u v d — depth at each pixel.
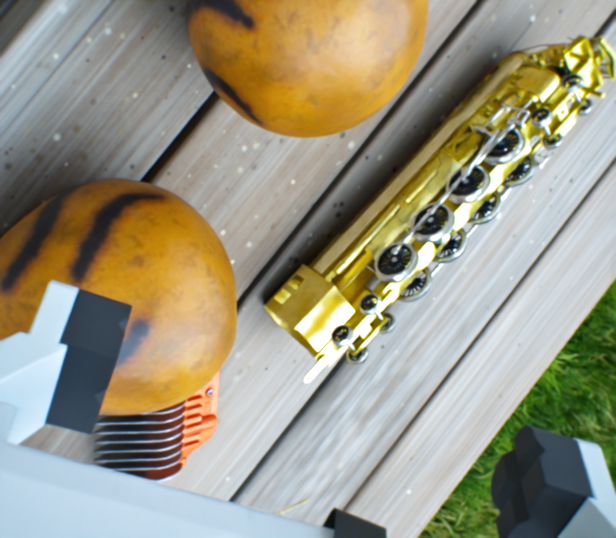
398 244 0.455
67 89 0.376
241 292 0.468
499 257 0.573
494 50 0.502
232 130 0.427
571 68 0.477
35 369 0.152
